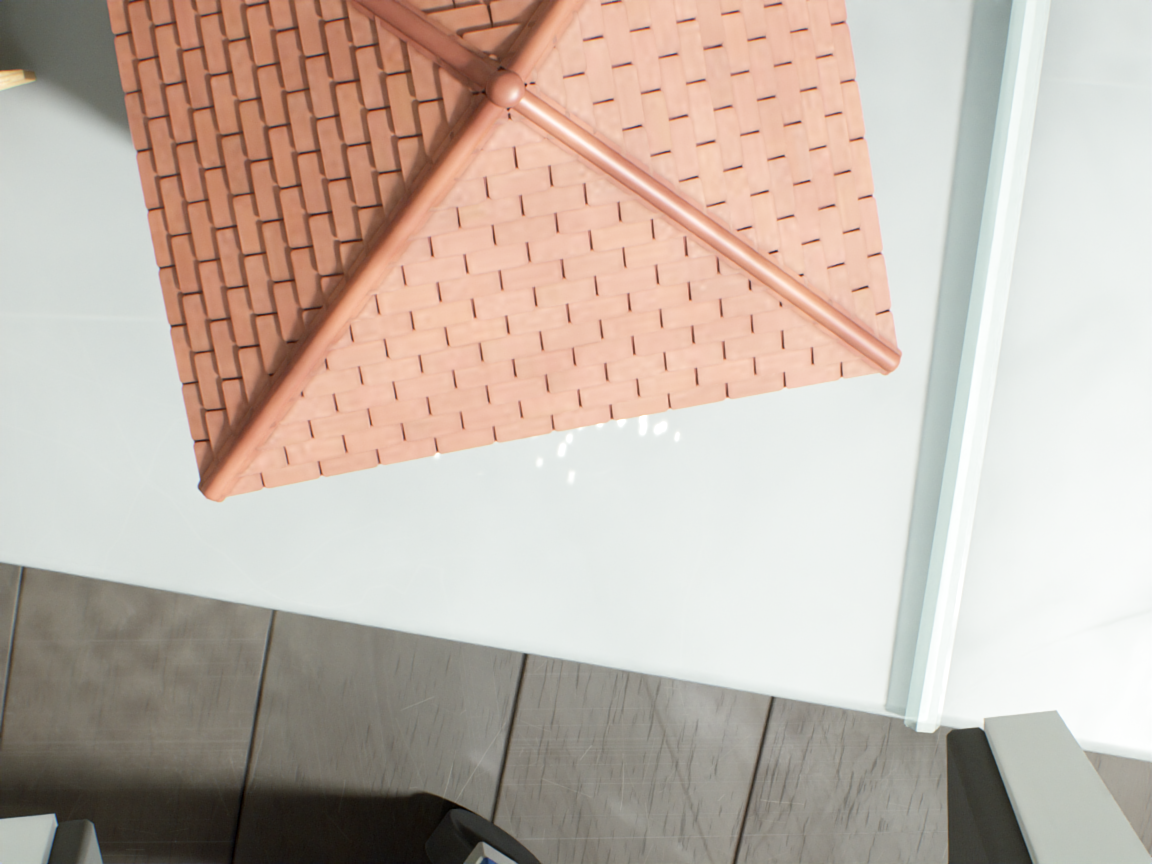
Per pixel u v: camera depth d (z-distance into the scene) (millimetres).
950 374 373
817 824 1362
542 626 376
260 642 1292
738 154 241
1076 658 389
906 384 372
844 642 383
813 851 1367
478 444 257
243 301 243
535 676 1316
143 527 364
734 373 256
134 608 1277
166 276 247
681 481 373
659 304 246
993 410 375
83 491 361
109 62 343
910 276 368
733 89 240
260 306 243
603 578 375
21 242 349
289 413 248
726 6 237
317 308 240
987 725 121
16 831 119
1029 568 384
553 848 1346
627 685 1324
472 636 376
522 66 221
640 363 252
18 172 346
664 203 235
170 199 243
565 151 229
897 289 368
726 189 241
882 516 378
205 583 368
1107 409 378
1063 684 390
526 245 237
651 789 1344
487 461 368
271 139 235
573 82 227
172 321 248
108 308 353
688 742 1338
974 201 365
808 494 376
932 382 373
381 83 227
